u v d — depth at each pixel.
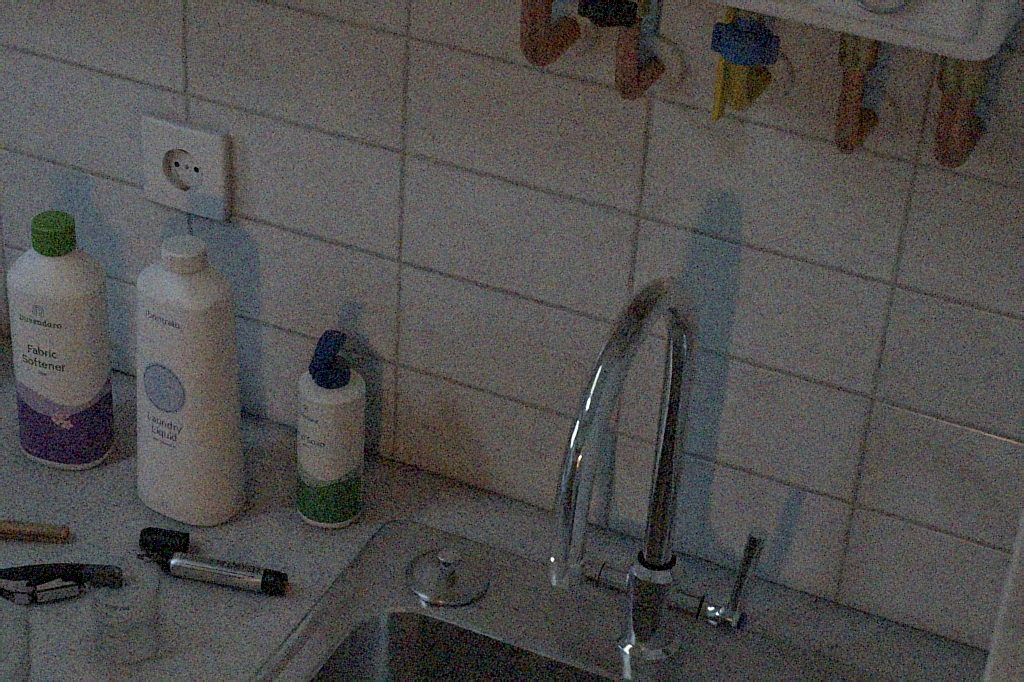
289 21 1.639
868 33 1.144
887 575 1.650
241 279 1.789
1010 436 1.543
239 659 1.591
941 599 1.639
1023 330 1.497
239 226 1.761
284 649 1.597
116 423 1.840
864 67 1.365
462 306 1.701
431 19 1.582
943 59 1.341
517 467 1.759
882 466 1.603
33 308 1.694
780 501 1.660
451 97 1.608
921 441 1.578
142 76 1.728
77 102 1.771
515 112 1.590
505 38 1.563
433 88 1.611
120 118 1.760
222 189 1.737
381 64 1.621
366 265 1.723
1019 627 0.766
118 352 1.894
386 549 1.709
